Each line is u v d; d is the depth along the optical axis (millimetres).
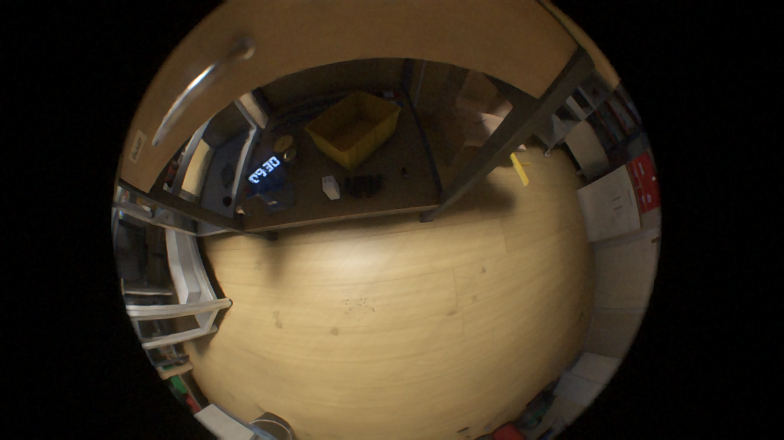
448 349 542
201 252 565
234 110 440
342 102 413
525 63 50
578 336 456
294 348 508
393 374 504
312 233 644
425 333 563
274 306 553
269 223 427
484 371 494
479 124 531
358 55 68
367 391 468
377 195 461
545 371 416
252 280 572
